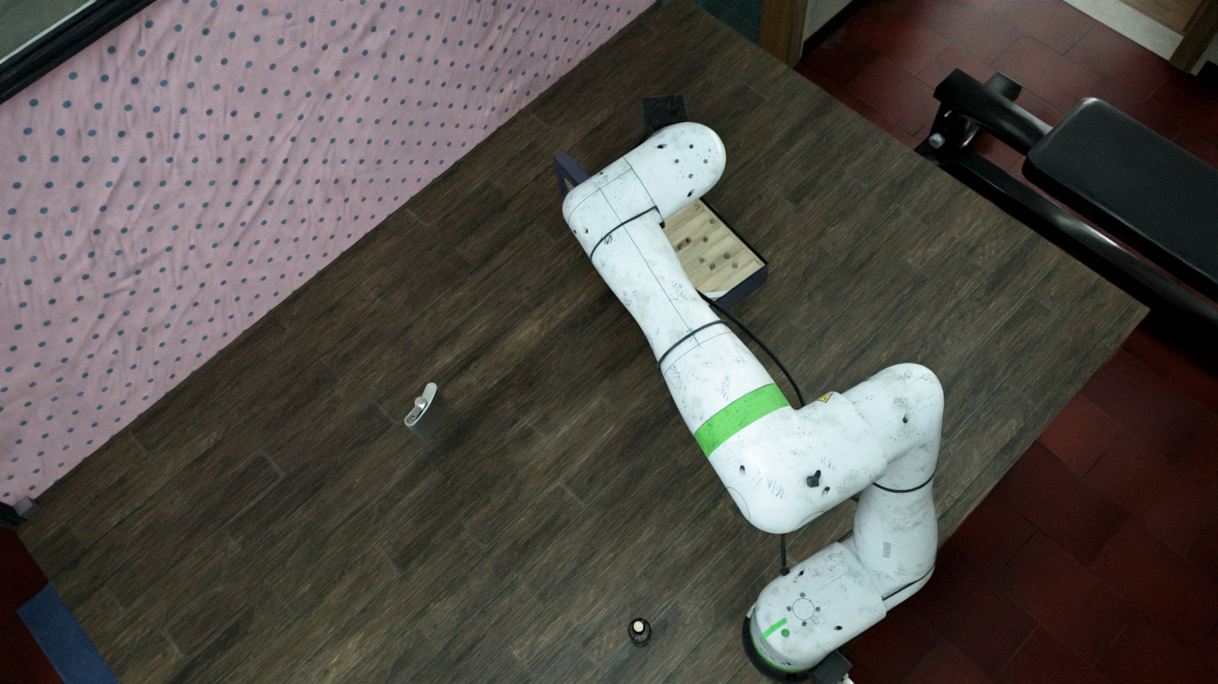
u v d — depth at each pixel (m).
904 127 3.139
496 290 2.003
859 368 1.864
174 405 1.944
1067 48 3.228
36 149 1.407
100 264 1.625
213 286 1.855
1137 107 3.103
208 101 1.570
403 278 2.033
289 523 1.816
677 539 1.746
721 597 1.695
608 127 2.166
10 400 1.675
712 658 1.651
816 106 2.146
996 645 2.426
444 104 2.001
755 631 1.516
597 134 2.160
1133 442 2.626
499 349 1.942
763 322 1.923
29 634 2.630
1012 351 1.855
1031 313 1.887
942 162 2.992
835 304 1.928
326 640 1.715
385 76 1.824
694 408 1.179
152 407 1.946
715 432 1.162
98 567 1.807
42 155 1.420
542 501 1.797
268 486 1.852
